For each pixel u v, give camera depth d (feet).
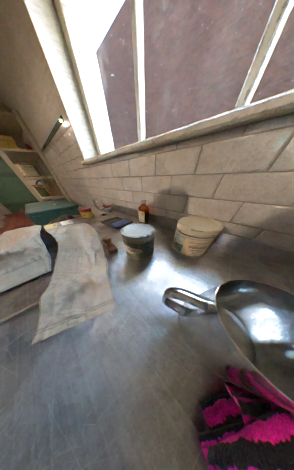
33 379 0.415
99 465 0.287
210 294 0.355
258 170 0.698
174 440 0.310
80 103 1.758
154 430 0.324
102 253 1.078
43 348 0.490
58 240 1.295
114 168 1.683
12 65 2.016
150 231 0.820
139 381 0.402
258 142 0.636
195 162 0.909
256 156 0.671
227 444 0.259
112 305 0.638
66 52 1.441
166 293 0.404
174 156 0.994
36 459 0.296
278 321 0.381
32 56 1.522
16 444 0.314
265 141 0.618
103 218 2.008
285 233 0.783
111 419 0.341
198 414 0.343
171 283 0.758
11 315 0.591
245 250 0.996
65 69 1.505
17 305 0.663
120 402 0.366
